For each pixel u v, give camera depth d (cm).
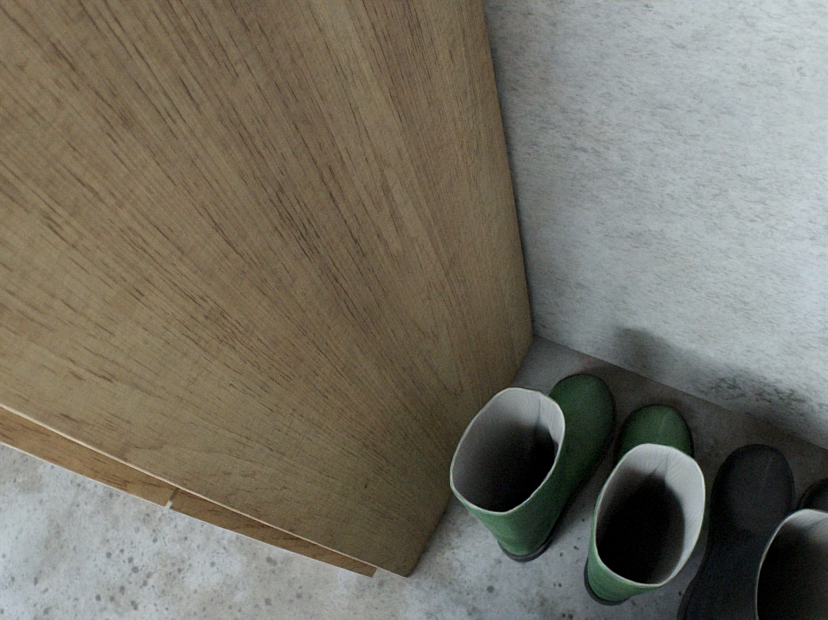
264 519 44.5
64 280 23.5
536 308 87.7
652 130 47.6
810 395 68.2
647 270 65.3
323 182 36.0
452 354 65.9
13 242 20.9
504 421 60.3
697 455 81.4
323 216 37.3
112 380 27.6
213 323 32.4
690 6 36.0
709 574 64.1
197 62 24.9
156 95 23.9
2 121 18.8
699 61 39.4
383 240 44.6
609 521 70.6
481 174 55.1
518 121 55.3
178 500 38.6
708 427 82.7
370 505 61.6
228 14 25.2
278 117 30.6
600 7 39.9
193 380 32.6
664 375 84.8
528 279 81.5
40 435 27.5
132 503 100.3
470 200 55.2
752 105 40.1
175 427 32.6
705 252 57.2
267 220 33.0
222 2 24.6
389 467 62.2
